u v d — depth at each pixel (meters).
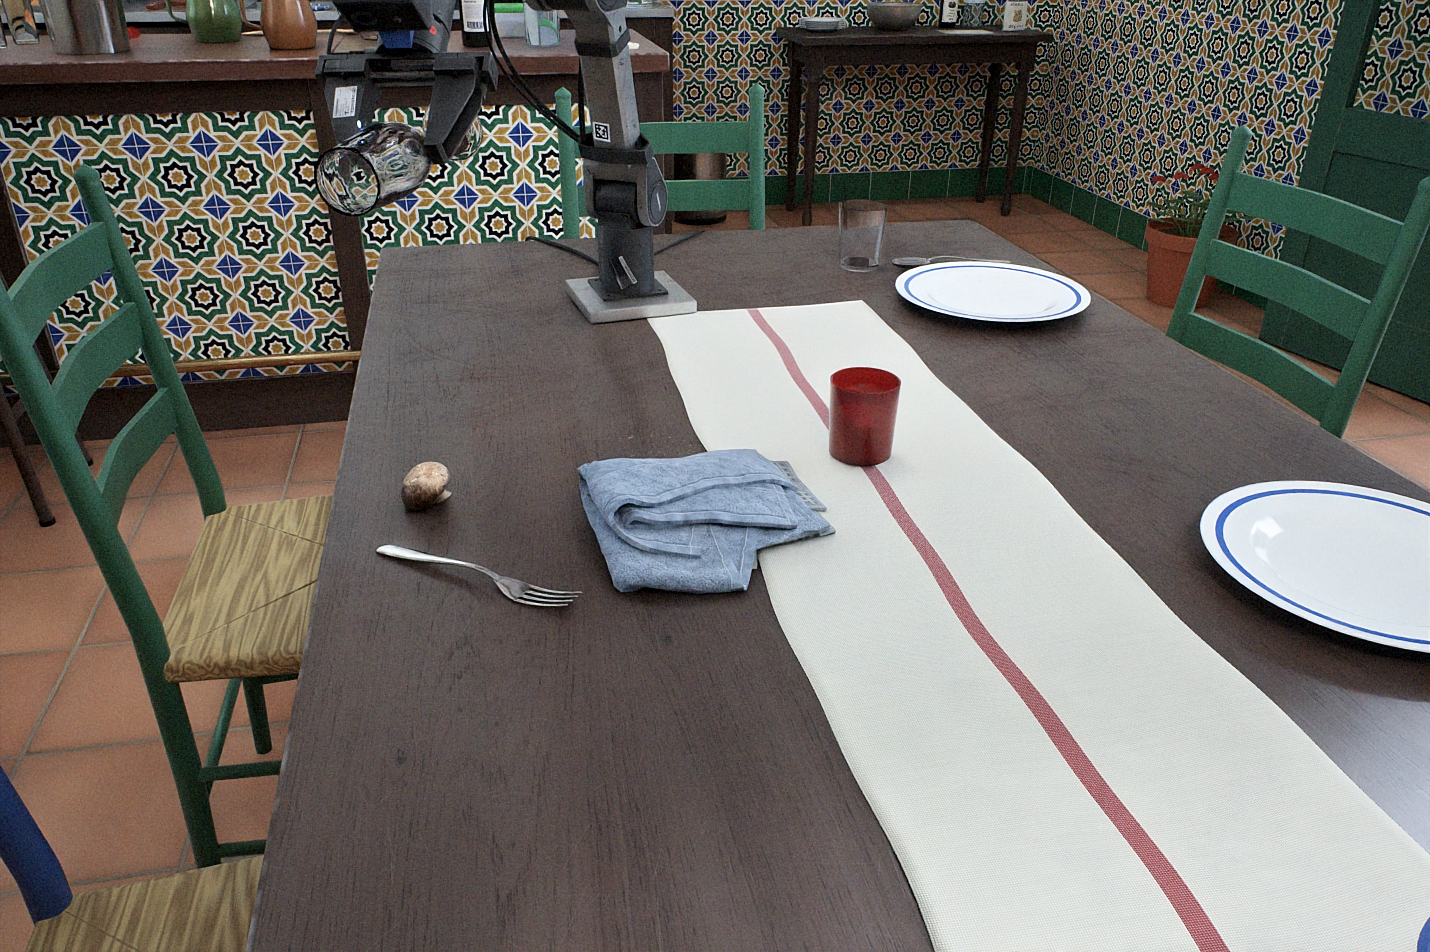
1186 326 1.781
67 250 1.259
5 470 2.638
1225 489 1.009
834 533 0.926
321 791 0.653
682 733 0.702
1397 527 0.927
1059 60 4.954
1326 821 0.638
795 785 0.661
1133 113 4.442
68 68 2.356
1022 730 0.707
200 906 0.944
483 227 2.766
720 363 1.276
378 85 0.924
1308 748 0.694
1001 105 5.119
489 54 0.906
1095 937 0.565
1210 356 1.743
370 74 0.914
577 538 0.919
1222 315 3.750
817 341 1.345
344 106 0.896
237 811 1.651
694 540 0.864
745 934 0.565
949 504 0.977
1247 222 3.845
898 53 4.502
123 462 1.311
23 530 2.386
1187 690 0.745
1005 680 0.753
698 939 0.562
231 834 1.610
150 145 2.514
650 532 0.867
